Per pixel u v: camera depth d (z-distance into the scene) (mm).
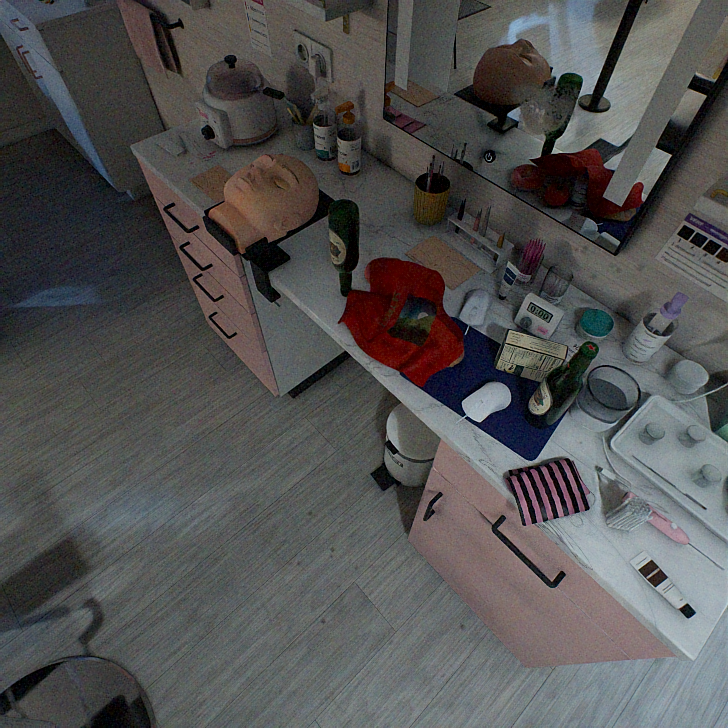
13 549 1578
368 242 1115
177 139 1345
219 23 1515
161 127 2429
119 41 2074
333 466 1750
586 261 988
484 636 1449
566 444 832
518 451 823
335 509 1661
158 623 1461
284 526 1627
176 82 2014
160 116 2388
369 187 1231
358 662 1409
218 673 1390
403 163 1239
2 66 2640
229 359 2011
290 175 910
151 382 1944
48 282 2248
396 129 1188
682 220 801
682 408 874
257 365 1718
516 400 879
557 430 847
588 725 1330
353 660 1412
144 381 1947
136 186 2543
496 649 1431
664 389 897
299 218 940
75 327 2099
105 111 2208
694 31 623
